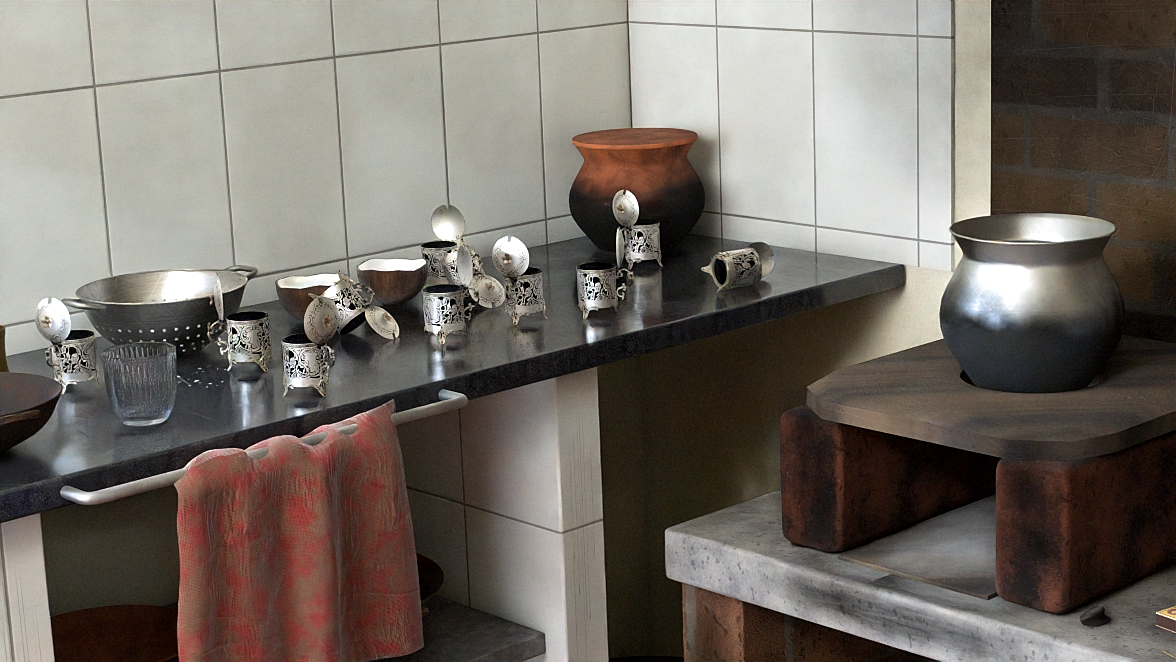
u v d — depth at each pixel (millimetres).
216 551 2389
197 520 2355
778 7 3331
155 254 3020
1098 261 2631
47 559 2981
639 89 3586
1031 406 2549
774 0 3334
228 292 2791
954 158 3150
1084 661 2369
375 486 2524
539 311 2954
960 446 2510
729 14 3408
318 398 2596
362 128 3234
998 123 3069
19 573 2341
